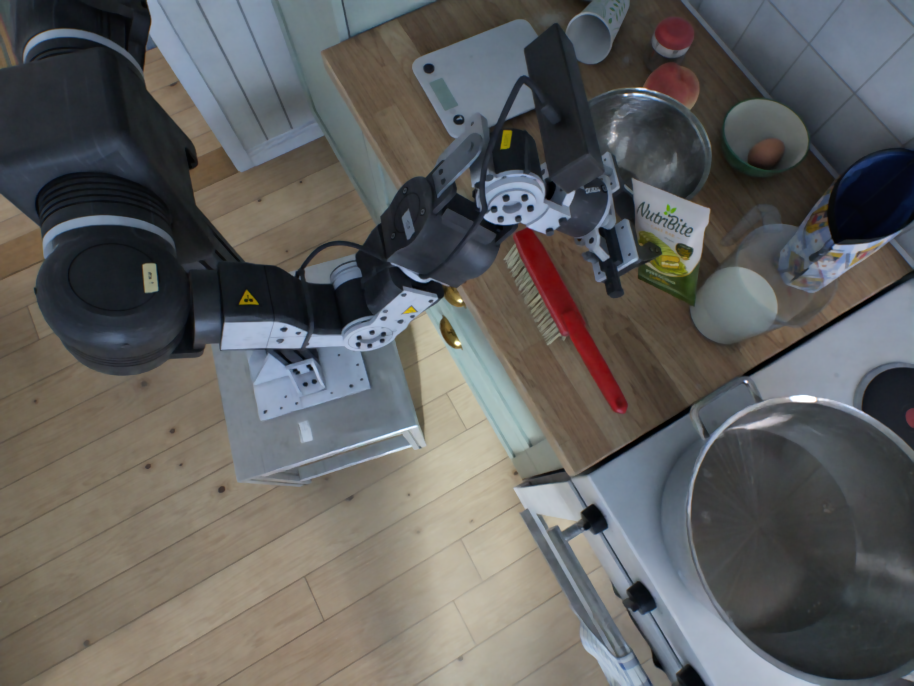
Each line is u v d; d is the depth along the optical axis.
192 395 1.595
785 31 0.754
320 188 1.801
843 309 0.729
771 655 0.509
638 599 0.658
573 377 0.698
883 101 0.683
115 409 1.581
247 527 1.491
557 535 0.767
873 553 0.606
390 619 1.429
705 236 0.759
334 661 1.399
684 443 0.675
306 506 1.509
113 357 0.401
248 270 0.464
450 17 0.867
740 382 0.574
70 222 0.398
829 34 0.703
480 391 1.356
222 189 1.796
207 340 0.454
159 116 0.486
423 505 1.513
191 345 0.475
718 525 0.634
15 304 1.671
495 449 1.560
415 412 1.453
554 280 0.670
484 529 1.497
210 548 1.474
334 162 1.831
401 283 0.464
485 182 0.385
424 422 1.580
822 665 0.522
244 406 1.112
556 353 0.707
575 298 0.730
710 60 0.848
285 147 1.815
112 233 0.402
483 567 1.468
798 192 0.781
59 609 1.427
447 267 0.467
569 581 1.279
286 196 1.791
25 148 0.390
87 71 0.410
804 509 0.640
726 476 0.650
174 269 0.416
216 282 0.444
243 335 0.467
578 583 0.752
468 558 1.474
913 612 0.535
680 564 0.582
